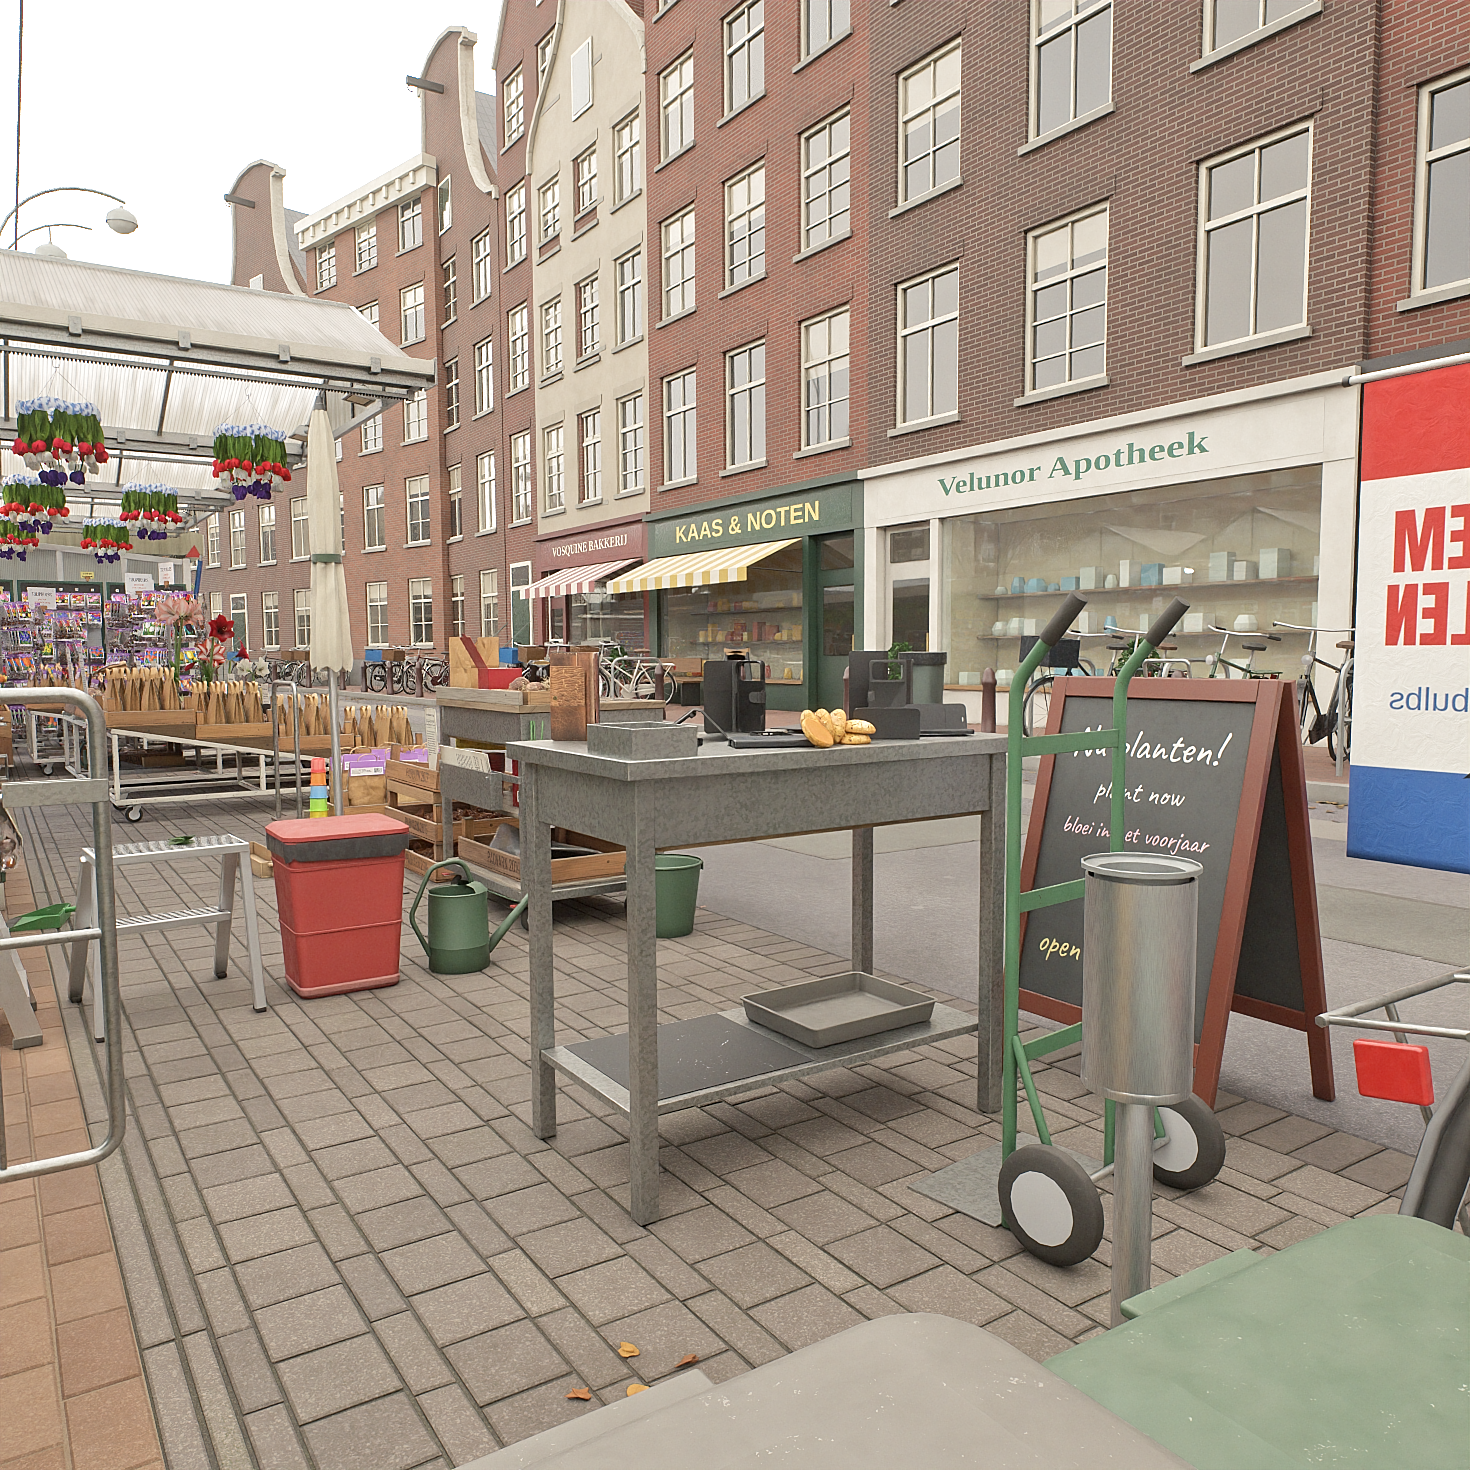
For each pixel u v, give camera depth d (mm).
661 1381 1640
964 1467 477
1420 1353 682
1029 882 2852
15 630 11981
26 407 6939
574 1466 486
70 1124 2551
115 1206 2170
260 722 7562
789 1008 2698
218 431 7800
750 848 6087
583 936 4219
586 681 2421
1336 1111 2581
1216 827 2469
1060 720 2864
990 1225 2075
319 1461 1482
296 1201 2197
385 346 7386
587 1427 535
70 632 13112
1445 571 2377
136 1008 3387
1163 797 2589
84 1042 3094
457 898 3713
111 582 14686
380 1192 2221
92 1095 2719
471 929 3738
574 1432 532
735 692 2679
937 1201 2169
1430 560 2401
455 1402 1597
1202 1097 2378
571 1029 3178
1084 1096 2677
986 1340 574
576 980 3653
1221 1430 617
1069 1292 1861
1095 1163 2316
